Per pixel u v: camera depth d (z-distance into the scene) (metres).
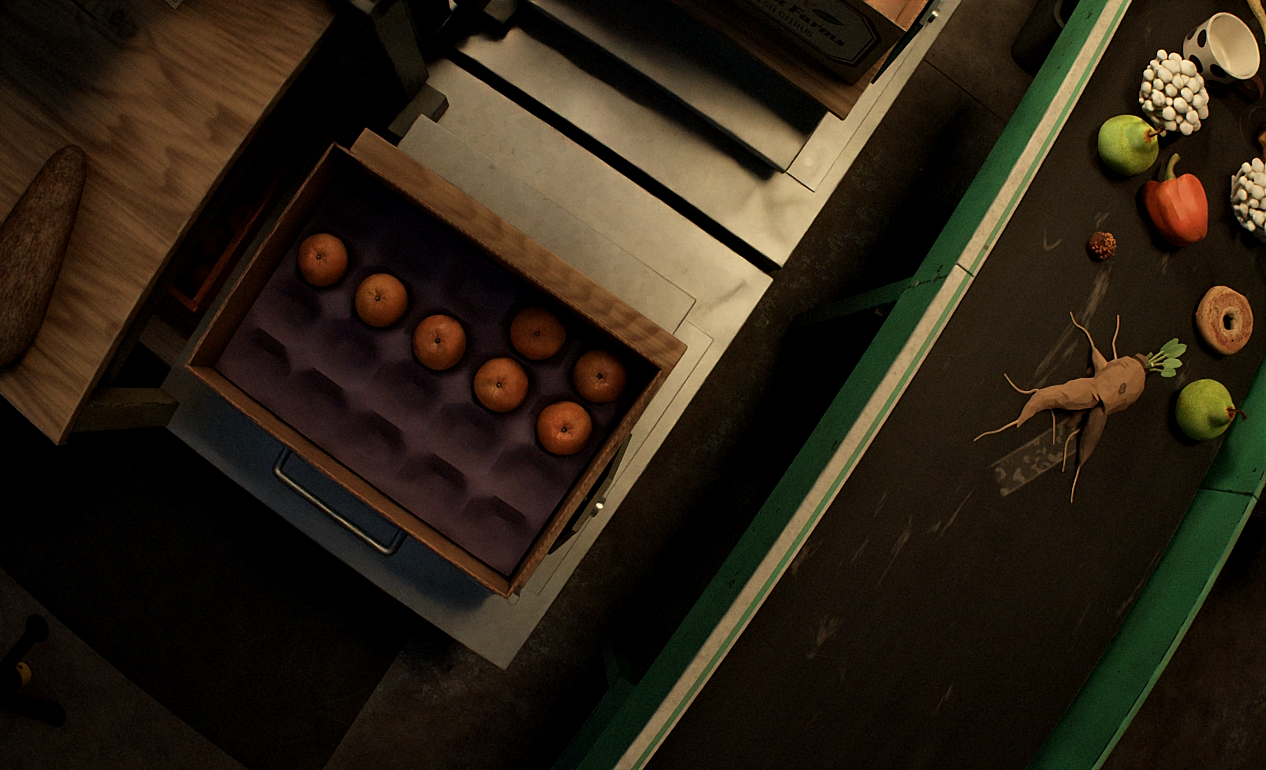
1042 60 1.818
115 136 0.913
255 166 1.400
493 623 1.278
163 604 1.735
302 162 1.415
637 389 1.118
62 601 1.711
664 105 1.298
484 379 1.049
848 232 1.871
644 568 1.835
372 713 1.784
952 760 1.068
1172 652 0.991
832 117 1.317
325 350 1.071
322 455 1.038
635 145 1.294
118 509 1.726
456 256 1.068
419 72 1.170
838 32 1.045
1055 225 1.077
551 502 1.087
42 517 1.707
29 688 1.706
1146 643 1.036
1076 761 1.016
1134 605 1.106
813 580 1.049
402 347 1.063
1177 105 1.019
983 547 1.069
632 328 1.126
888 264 1.879
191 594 1.742
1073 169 1.080
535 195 1.217
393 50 1.035
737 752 1.042
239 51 0.927
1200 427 1.042
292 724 1.763
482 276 1.092
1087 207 1.082
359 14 0.915
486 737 1.806
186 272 1.429
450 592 1.273
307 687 1.765
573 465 1.082
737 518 1.852
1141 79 1.091
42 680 1.710
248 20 0.927
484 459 1.085
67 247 0.908
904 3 1.149
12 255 0.825
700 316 1.303
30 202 0.838
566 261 1.221
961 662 1.067
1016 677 1.075
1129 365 1.037
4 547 1.696
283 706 1.761
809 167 1.313
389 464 1.080
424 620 1.795
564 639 1.821
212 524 1.747
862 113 1.321
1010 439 1.071
